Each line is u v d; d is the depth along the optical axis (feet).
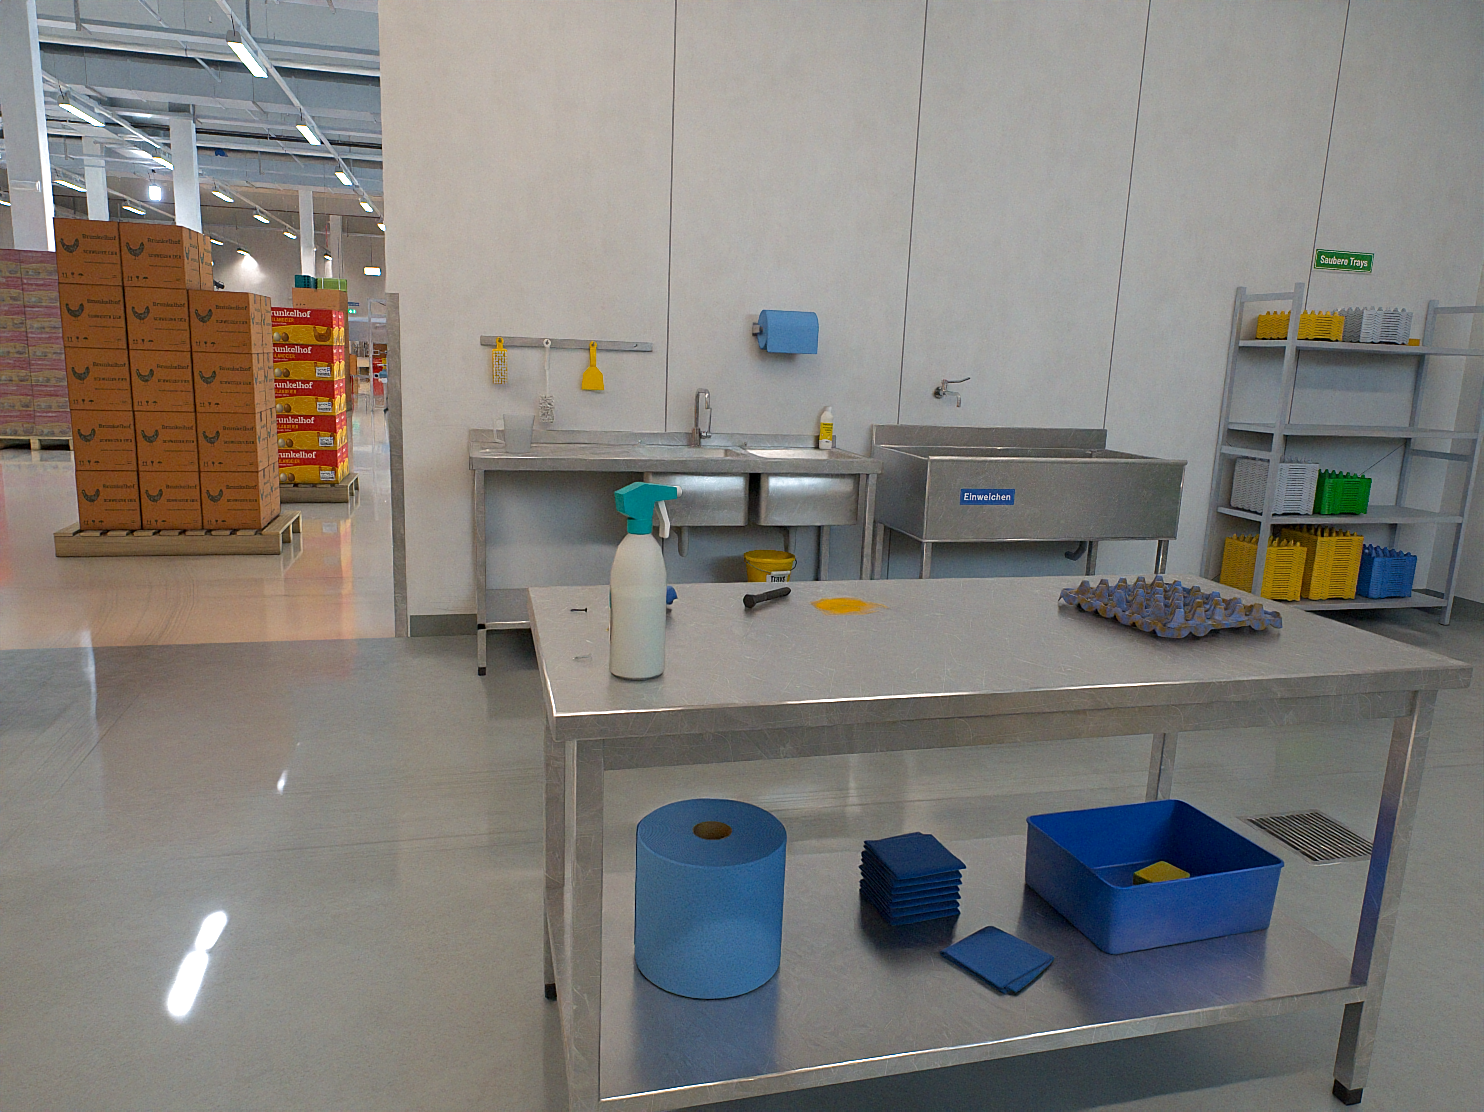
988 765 10.912
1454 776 11.126
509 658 13.960
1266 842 9.376
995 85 15.395
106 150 76.235
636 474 14.121
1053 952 6.048
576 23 13.734
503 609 13.743
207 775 9.891
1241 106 16.517
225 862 8.280
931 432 16.075
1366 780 10.917
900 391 15.982
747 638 5.385
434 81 13.433
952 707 4.653
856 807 9.762
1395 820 5.656
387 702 12.078
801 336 14.722
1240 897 6.248
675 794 9.888
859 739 4.711
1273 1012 5.704
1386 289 17.948
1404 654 5.590
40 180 37.329
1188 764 11.163
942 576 16.825
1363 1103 6.049
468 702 12.188
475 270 14.028
